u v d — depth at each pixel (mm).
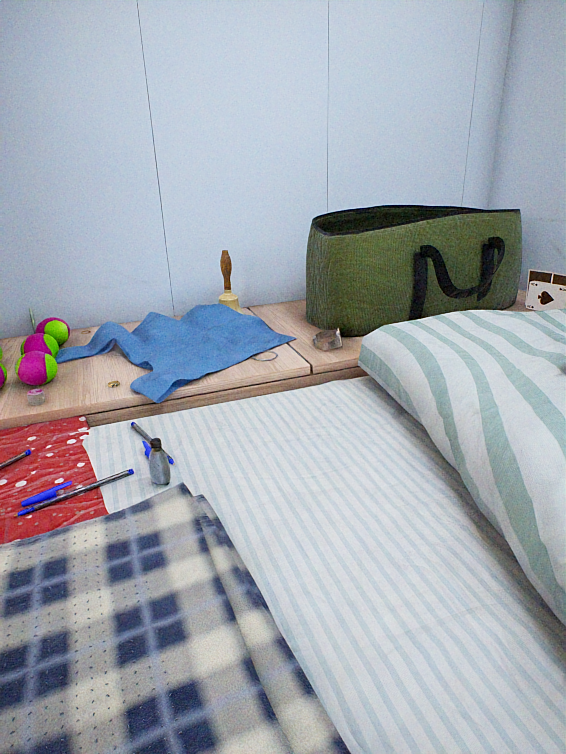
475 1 1218
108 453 721
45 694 383
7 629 437
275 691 384
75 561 504
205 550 512
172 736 353
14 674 399
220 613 442
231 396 909
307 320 1173
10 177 1027
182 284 1228
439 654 423
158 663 404
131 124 1066
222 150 1146
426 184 1354
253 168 1184
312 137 1205
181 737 352
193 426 785
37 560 505
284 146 1190
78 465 695
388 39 1182
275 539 554
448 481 638
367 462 684
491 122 1352
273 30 1092
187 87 1076
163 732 356
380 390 882
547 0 1168
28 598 466
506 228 1109
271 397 869
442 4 1194
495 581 494
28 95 987
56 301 1144
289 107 1162
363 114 1226
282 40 1105
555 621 450
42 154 1031
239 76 1102
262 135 1164
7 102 980
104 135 1056
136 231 1147
